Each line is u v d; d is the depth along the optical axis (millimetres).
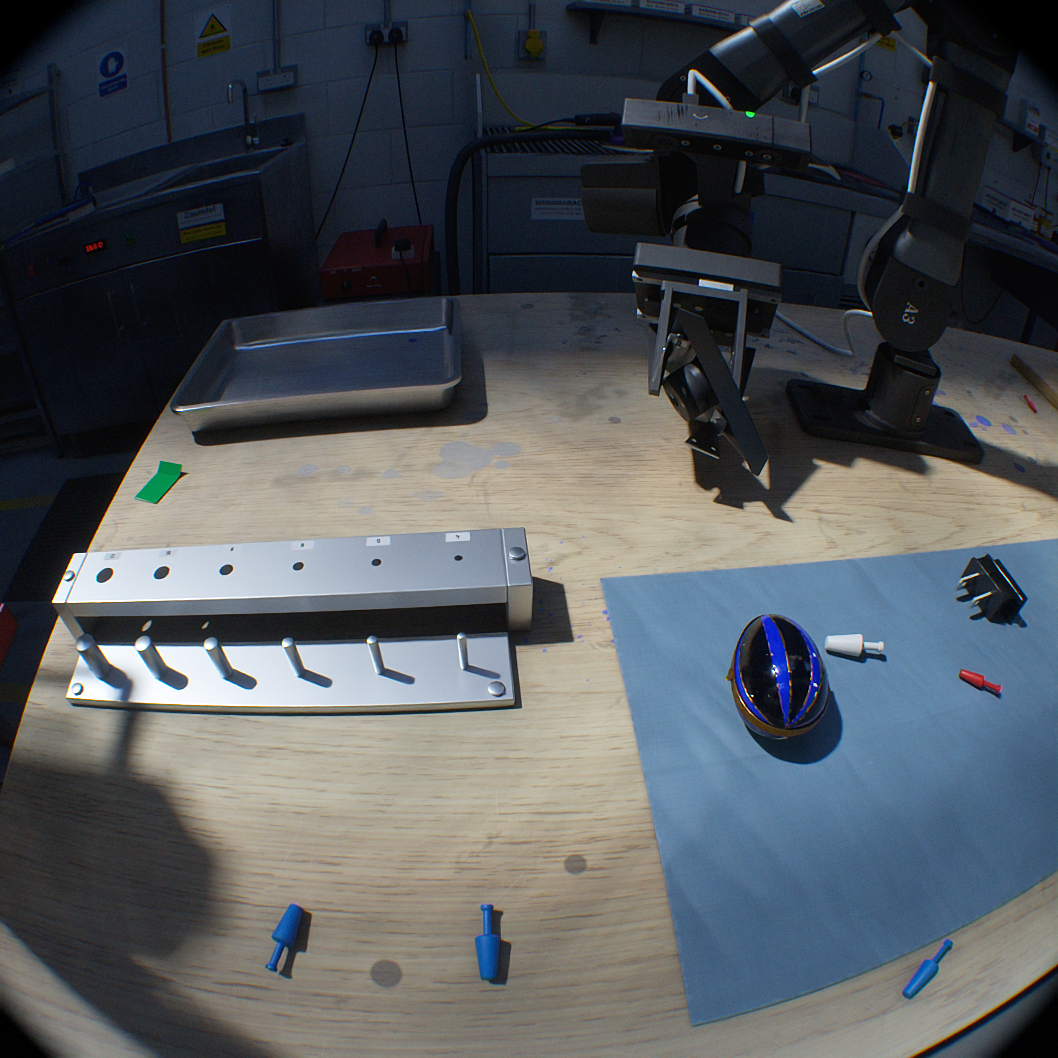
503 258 1547
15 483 1885
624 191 423
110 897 202
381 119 1884
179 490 407
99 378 1754
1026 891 195
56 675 287
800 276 1617
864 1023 169
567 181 1429
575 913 220
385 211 2141
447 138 1969
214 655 277
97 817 231
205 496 402
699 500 403
